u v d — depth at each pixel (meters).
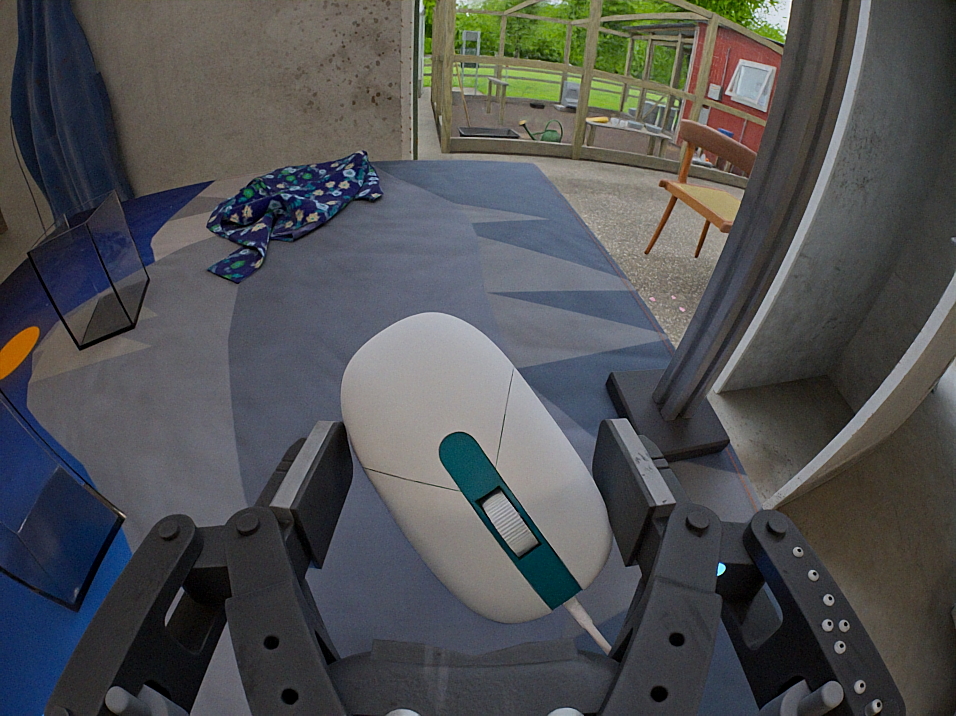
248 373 0.214
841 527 0.869
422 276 0.300
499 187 0.468
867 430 0.715
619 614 0.127
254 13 0.423
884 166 0.681
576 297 0.291
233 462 0.168
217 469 0.164
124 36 0.357
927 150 0.602
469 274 0.306
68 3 0.222
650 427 0.186
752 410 1.295
